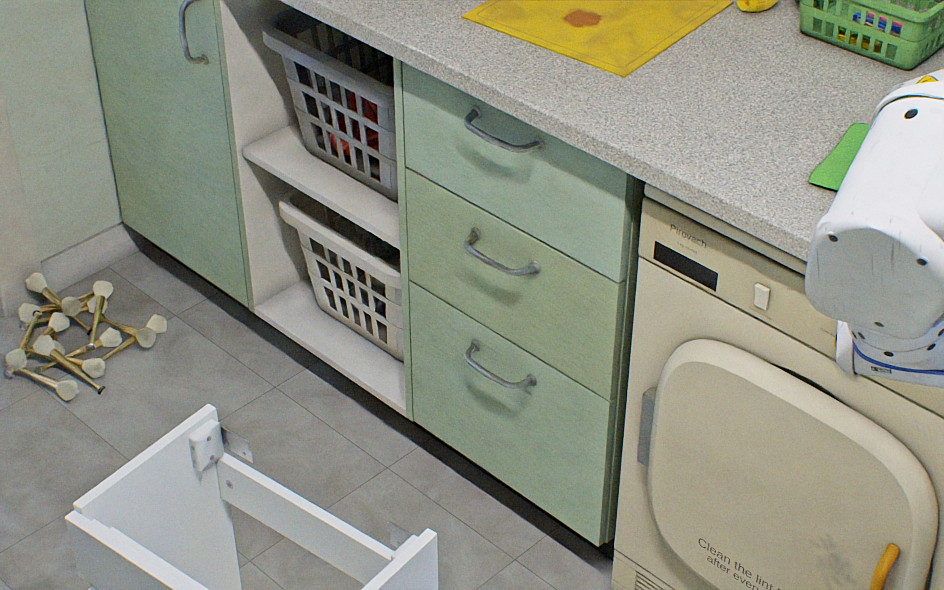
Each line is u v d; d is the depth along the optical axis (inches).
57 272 127.26
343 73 98.73
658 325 85.49
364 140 102.95
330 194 105.52
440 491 109.42
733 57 86.28
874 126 42.44
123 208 128.15
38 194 122.78
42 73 117.84
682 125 80.35
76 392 116.83
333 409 116.48
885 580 77.44
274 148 110.33
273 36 102.74
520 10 90.57
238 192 112.72
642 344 87.26
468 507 108.14
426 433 114.31
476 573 103.17
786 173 76.62
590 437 94.63
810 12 87.00
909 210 39.69
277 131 112.21
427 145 93.12
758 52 86.75
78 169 124.62
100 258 130.05
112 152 124.86
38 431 114.51
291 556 104.41
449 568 103.53
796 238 72.52
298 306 119.20
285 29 105.27
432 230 96.84
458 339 100.36
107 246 130.03
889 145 41.06
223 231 117.17
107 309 126.43
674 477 88.38
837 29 86.39
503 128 87.12
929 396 73.18
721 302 80.93
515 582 102.53
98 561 74.99
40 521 107.07
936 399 72.95
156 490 79.25
